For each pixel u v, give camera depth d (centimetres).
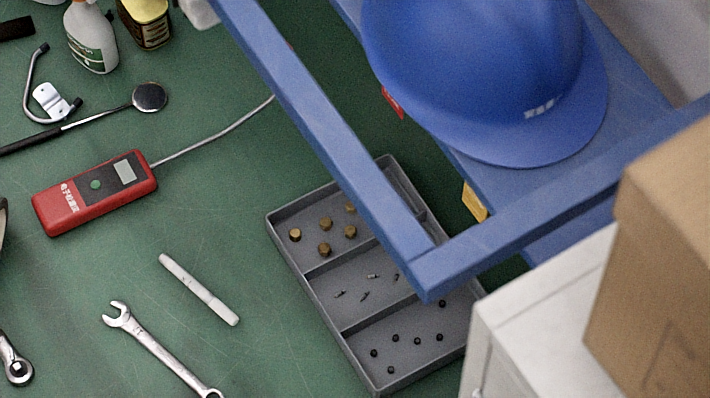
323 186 236.7
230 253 236.5
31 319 231.8
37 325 231.4
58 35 252.9
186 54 251.3
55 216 235.2
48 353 229.6
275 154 243.6
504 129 168.8
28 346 230.0
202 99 247.7
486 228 143.2
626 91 172.7
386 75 172.3
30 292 233.7
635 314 110.7
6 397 226.6
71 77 249.5
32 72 249.1
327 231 237.6
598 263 125.1
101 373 228.3
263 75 152.3
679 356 107.9
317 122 147.9
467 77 163.9
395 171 240.6
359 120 246.1
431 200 240.2
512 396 126.5
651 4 170.5
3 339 228.7
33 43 252.2
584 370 121.3
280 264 235.7
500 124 168.4
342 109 247.0
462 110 167.7
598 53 174.1
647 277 105.7
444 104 168.2
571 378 121.0
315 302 230.5
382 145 244.2
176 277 234.8
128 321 231.0
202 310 232.5
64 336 230.7
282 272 235.1
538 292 124.1
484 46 161.5
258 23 152.5
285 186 241.2
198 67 250.2
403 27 165.8
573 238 165.1
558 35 162.5
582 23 175.6
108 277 234.8
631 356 115.2
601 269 124.9
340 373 228.4
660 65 175.5
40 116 246.5
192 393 227.0
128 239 237.4
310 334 230.9
